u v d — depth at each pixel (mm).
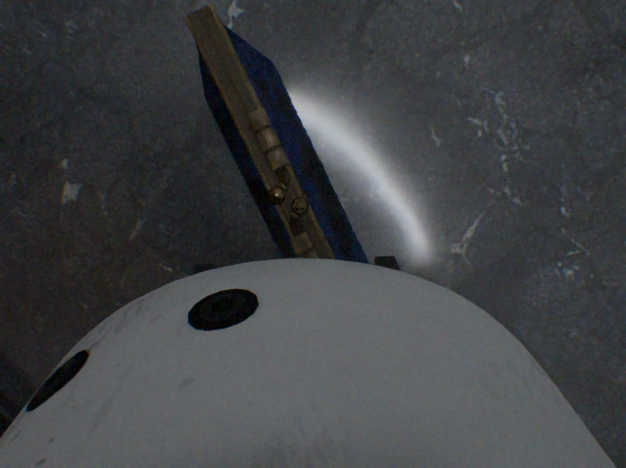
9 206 197
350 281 57
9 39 194
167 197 195
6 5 193
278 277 58
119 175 195
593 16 188
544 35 189
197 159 194
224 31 115
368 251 194
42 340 199
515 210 192
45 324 199
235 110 115
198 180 195
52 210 197
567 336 194
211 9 114
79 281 198
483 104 191
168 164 195
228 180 194
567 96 190
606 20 188
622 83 189
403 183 193
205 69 137
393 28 190
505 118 191
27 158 196
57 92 194
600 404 195
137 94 194
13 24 194
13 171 196
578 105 190
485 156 192
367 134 192
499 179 192
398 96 191
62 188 196
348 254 149
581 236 192
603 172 191
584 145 190
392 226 194
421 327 50
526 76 190
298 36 191
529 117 190
